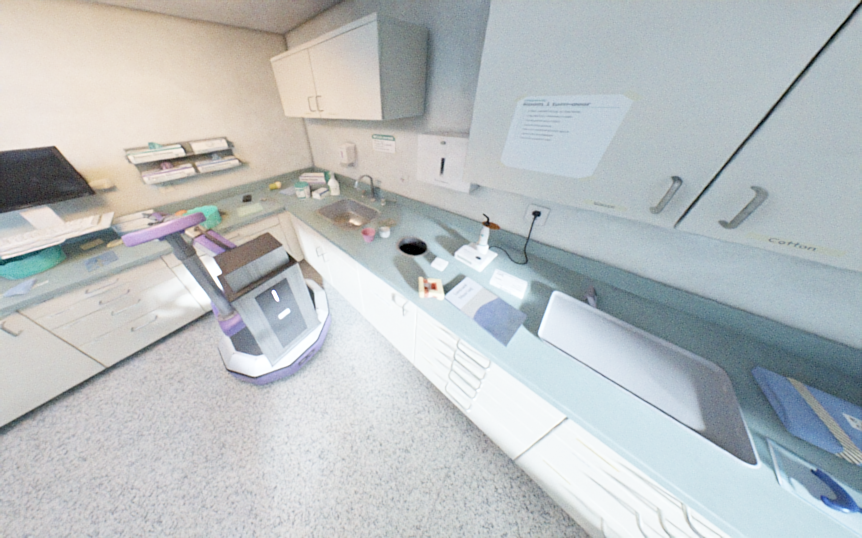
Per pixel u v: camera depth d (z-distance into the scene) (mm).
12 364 895
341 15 1194
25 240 906
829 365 535
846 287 490
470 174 698
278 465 842
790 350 568
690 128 373
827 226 323
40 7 954
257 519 734
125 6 1096
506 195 950
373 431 916
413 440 887
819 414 442
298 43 1574
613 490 514
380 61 779
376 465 831
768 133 327
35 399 974
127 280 1070
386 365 1142
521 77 507
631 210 466
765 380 502
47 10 968
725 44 323
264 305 862
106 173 1242
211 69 1422
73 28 1026
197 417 983
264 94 1688
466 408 813
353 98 945
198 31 1324
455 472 807
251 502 766
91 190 1072
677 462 413
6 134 992
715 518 361
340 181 1921
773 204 347
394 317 1009
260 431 932
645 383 523
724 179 370
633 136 422
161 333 1252
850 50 269
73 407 1037
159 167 1393
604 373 545
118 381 1129
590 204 511
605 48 403
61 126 1088
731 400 484
